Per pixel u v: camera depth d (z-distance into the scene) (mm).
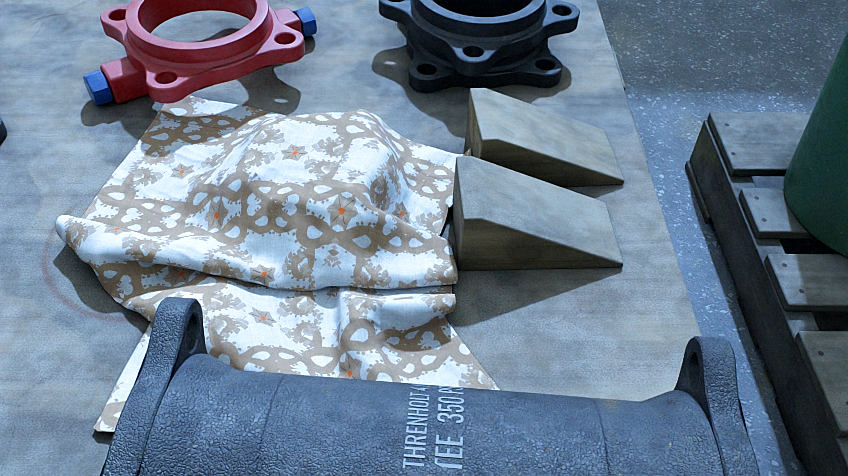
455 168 723
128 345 650
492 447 420
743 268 1157
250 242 701
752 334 1132
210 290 668
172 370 440
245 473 409
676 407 450
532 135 769
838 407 925
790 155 1226
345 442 420
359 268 677
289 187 703
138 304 662
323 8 1004
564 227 712
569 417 441
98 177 784
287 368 602
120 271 677
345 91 889
